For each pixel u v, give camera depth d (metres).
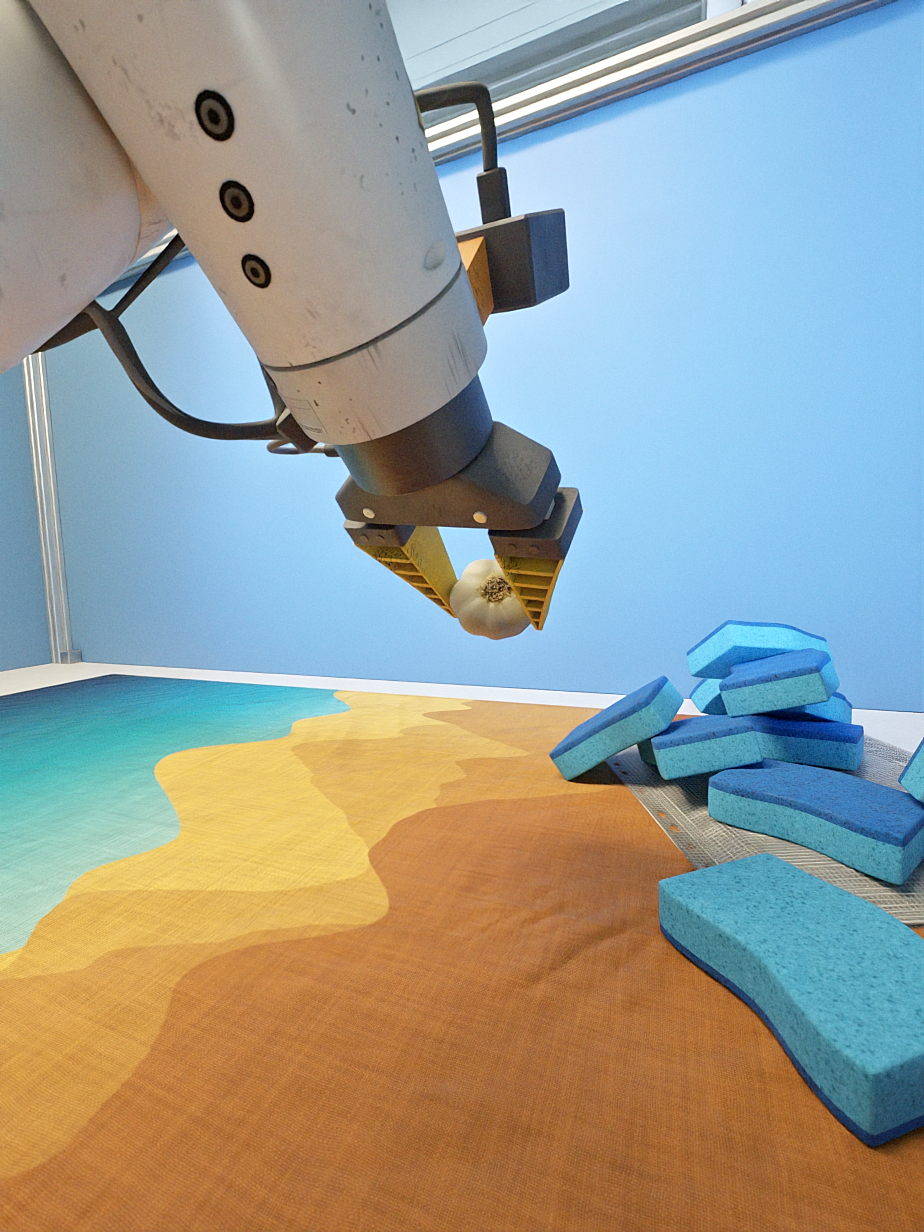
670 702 0.409
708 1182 0.151
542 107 0.663
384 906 0.280
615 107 0.658
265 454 0.917
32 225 0.120
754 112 0.603
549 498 0.211
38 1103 0.181
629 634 0.709
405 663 0.847
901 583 0.591
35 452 1.119
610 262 0.676
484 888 0.293
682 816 0.363
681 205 0.640
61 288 0.134
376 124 0.125
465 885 0.297
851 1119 0.161
